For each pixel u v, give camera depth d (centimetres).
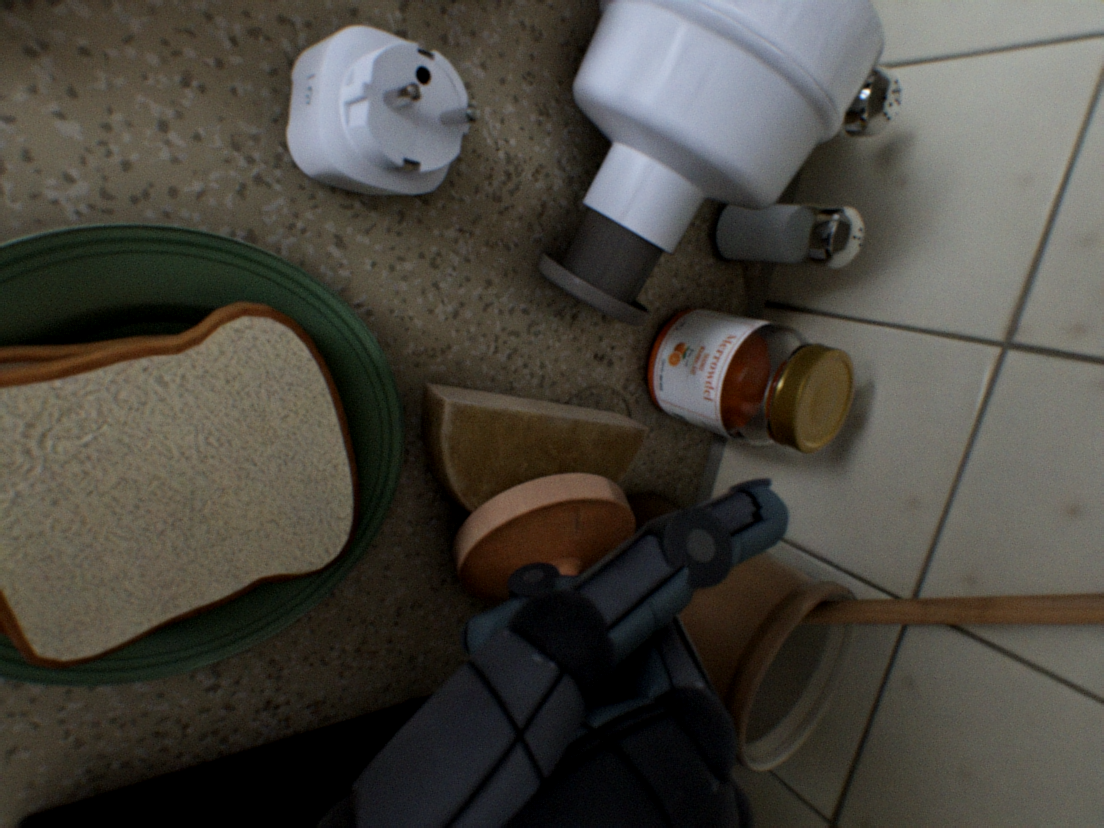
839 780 37.3
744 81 21.6
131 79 19.5
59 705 23.4
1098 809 28.0
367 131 18.2
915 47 35.7
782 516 16.1
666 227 26.5
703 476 45.4
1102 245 28.8
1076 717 28.8
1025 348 31.1
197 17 20.0
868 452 36.8
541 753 11.4
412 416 29.1
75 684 21.8
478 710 11.6
